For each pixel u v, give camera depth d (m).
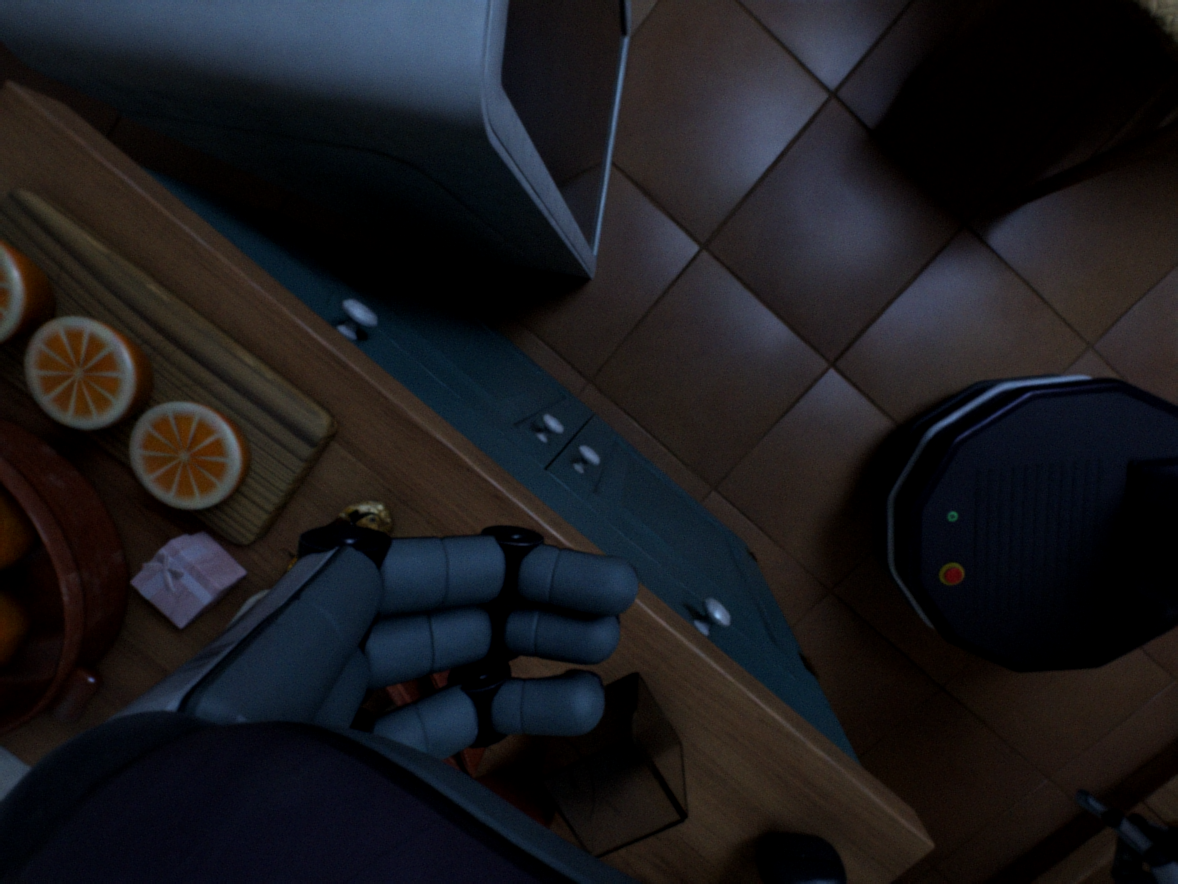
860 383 1.253
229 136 0.512
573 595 0.111
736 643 0.601
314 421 0.393
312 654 0.064
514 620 0.121
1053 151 1.136
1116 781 1.419
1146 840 0.563
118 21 0.387
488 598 0.111
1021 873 1.458
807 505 1.319
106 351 0.356
